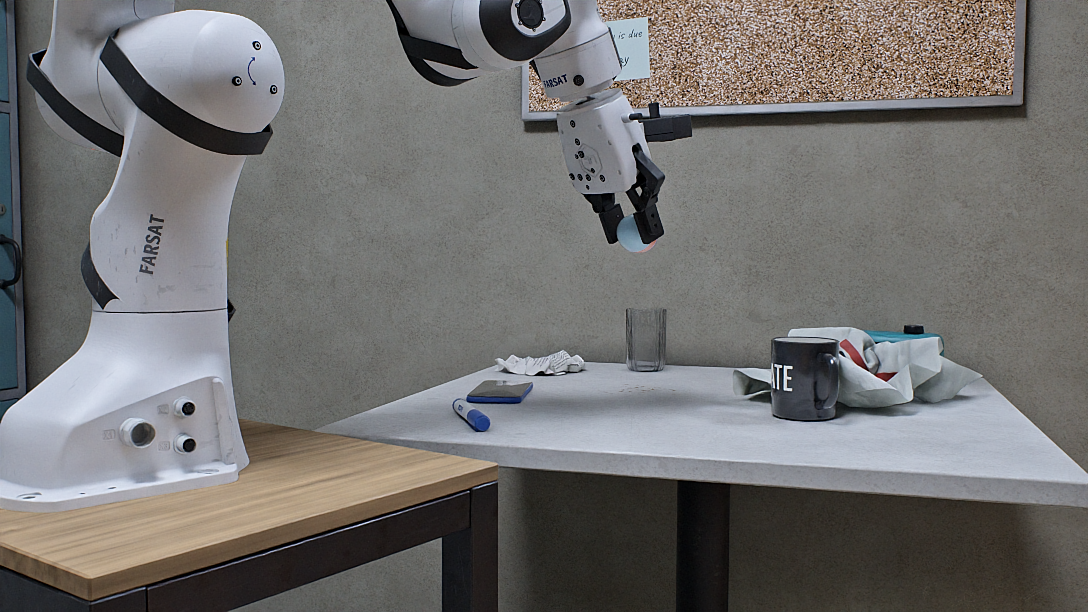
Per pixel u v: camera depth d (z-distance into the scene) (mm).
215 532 683
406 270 1836
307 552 729
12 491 756
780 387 1178
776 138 1636
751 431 1104
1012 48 1510
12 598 655
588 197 1191
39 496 743
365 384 1875
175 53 766
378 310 1857
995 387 1566
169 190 807
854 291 1617
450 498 854
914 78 1551
